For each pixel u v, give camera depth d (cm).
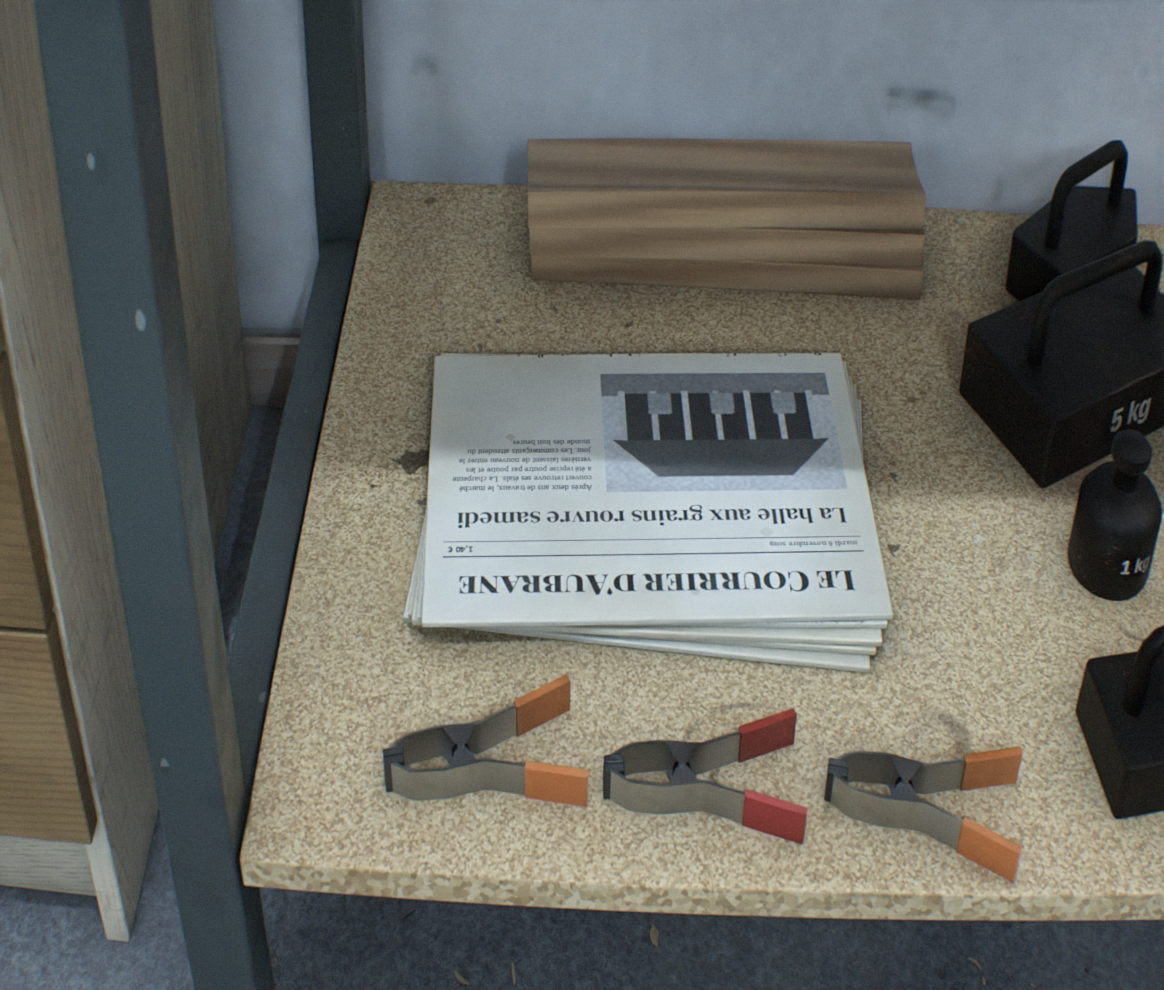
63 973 107.5
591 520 103.2
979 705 96.4
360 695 96.4
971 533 106.0
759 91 129.9
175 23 115.0
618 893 88.4
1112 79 127.5
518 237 126.6
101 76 65.0
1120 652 99.2
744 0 126.1
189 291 122.5
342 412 112.9
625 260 121.8
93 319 71.0
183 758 84.5
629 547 101.7
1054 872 88.4
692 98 130.5
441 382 111.8
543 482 105.4
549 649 99.0
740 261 121.4
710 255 121.2
